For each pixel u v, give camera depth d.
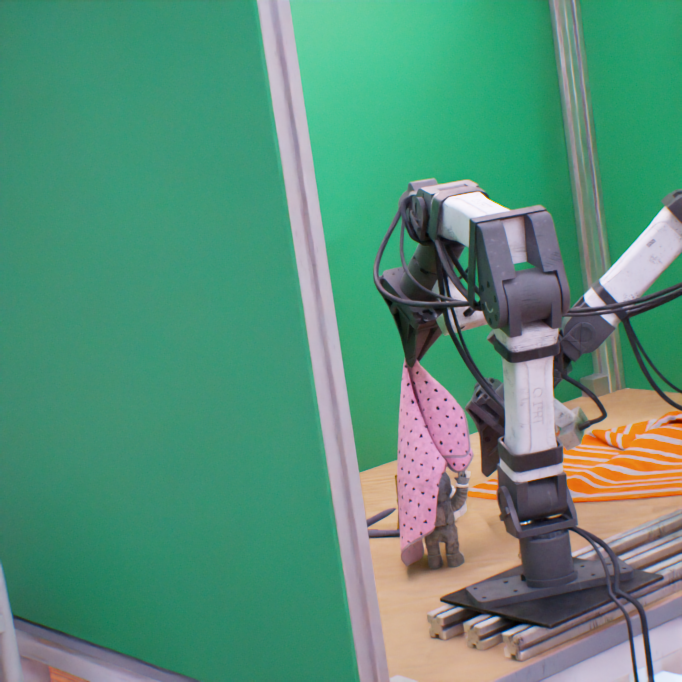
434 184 2.429
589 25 3.294
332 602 1.948
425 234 2.362
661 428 2.926
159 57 1.973
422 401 2.497
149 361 2.133
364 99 3.055
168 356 2.098
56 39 2.134
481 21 3.208
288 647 2.037
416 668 2.145
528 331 2.142
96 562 2.350
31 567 2.502
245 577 2.075
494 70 3.233
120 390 2.202
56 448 2.366
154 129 2.013
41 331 2.326
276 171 1.853
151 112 2.010
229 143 1.907
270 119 1.841
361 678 1.952
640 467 2.835
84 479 2.325
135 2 1.986
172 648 2.244
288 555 1.995
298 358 1.896
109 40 2.044
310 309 1.884
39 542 2.466
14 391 2.423
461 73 3.185
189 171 1.977
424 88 3.135
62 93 2.151
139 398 2.171
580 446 3.039
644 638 2.139
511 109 3.263
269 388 1.951
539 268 2.140
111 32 2.037
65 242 2.226
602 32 3.273
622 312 2.563
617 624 2.196
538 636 2.130
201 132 1.943
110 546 2.311
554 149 3.334
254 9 1.822
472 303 2.170
